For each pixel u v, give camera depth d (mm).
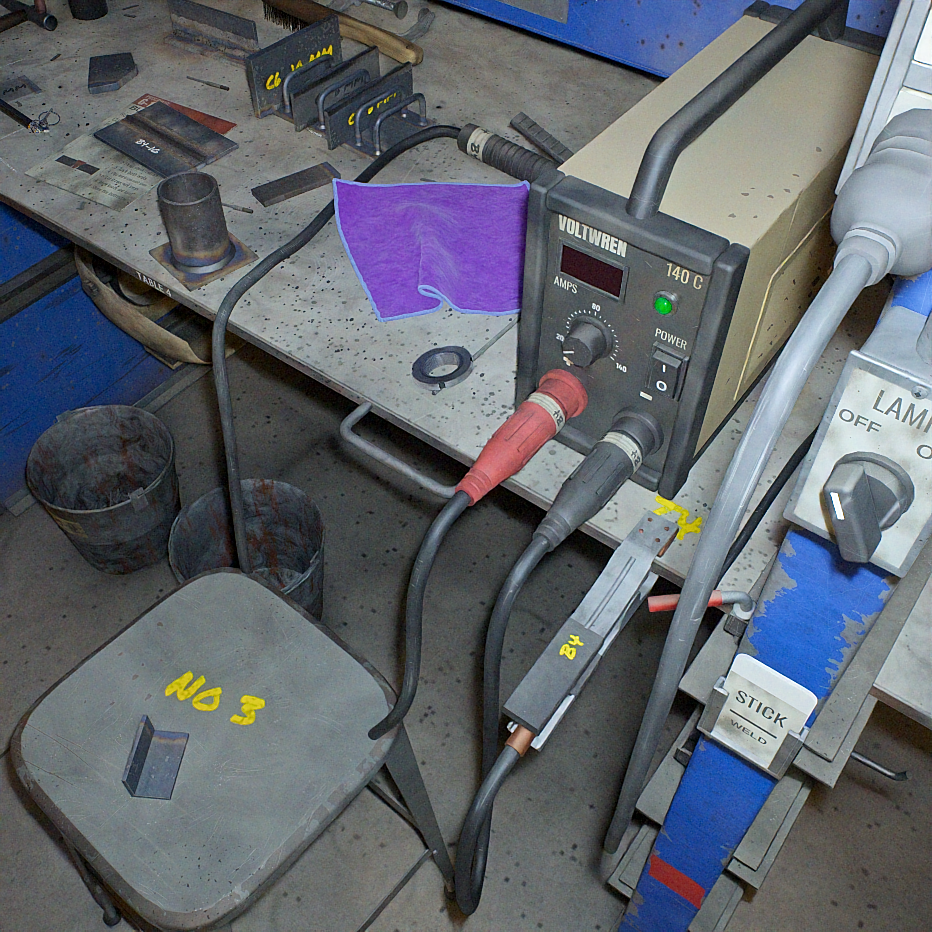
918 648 745
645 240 665
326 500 1993
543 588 1860
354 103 1162
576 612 764
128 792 977
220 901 908
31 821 1565
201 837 949
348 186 1106
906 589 766
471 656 1764
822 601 539
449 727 1675
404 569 1885
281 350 959
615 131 750
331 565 1890
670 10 971
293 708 1038
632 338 743
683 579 791
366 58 1228
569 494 738
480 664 1754
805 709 562
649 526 794
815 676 584
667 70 1014
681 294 688
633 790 468
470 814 740
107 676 1058
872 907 1491
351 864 1526
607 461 756
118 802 970
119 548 1788
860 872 1524
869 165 271
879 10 855
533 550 716
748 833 871
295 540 1809
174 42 1342
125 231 1074
